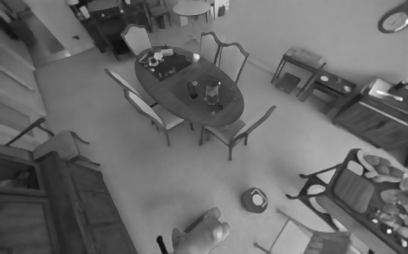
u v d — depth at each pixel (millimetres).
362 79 2044
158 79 1951
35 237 914
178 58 2209
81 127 2451
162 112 1931
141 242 1566
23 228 892
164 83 1902
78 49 3738
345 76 2168
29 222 943
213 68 2043
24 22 4642
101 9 2662
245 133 1198
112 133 2361
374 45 1773
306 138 2186
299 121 2360
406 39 1577
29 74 2949
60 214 1116
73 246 1005
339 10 1817
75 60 3605
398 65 1727
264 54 2940
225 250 1505
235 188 1833
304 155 2040
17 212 923
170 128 1896
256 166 1978
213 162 2031
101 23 3220
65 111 2667
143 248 1537
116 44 3598
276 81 2914
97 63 3497
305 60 2208
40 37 4379
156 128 2313
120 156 2131
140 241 1571
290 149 2097
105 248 1174
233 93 1753
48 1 2963
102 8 2697
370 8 1632
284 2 2185
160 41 3982
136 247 1544
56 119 2568
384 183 1152
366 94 1770
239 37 3140
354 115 1973
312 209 1484
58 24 3249
